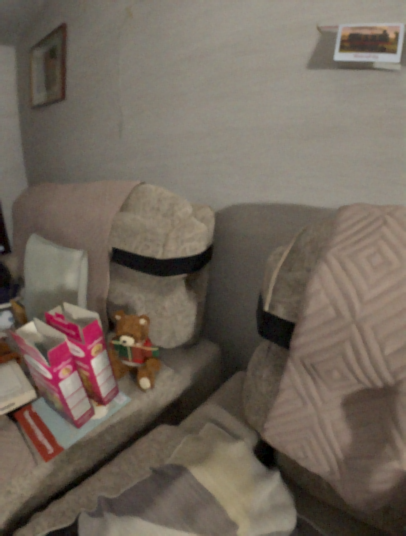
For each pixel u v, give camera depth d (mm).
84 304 942
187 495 360
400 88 468
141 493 383
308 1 507
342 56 478
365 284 346
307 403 422
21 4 1228
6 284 1557
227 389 736
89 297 993
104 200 929
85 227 948
